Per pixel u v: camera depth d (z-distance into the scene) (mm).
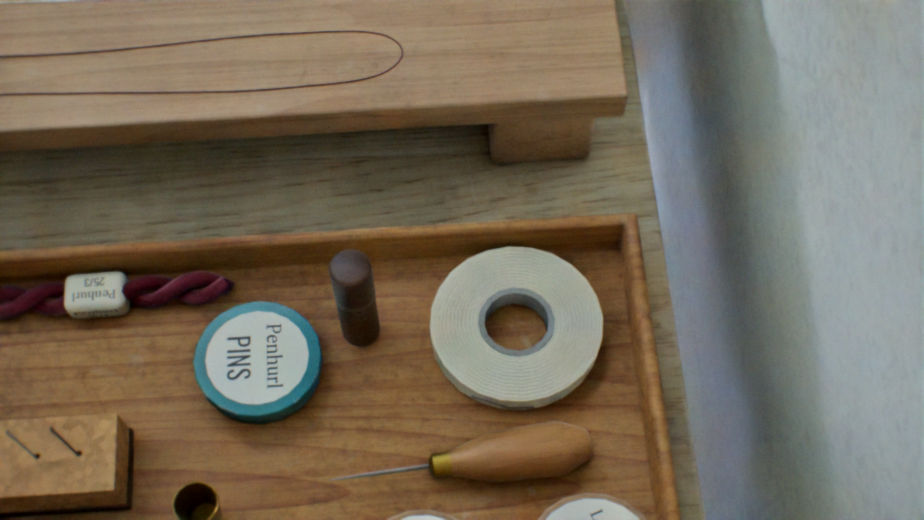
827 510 551
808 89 539
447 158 618
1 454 521
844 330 514
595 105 564
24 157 617
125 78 560
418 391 563
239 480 546
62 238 599
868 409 492
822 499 557
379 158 618
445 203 608
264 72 562
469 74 562
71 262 570
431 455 538
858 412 504
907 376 450
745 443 686
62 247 568
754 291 647
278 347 555
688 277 802
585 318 565
